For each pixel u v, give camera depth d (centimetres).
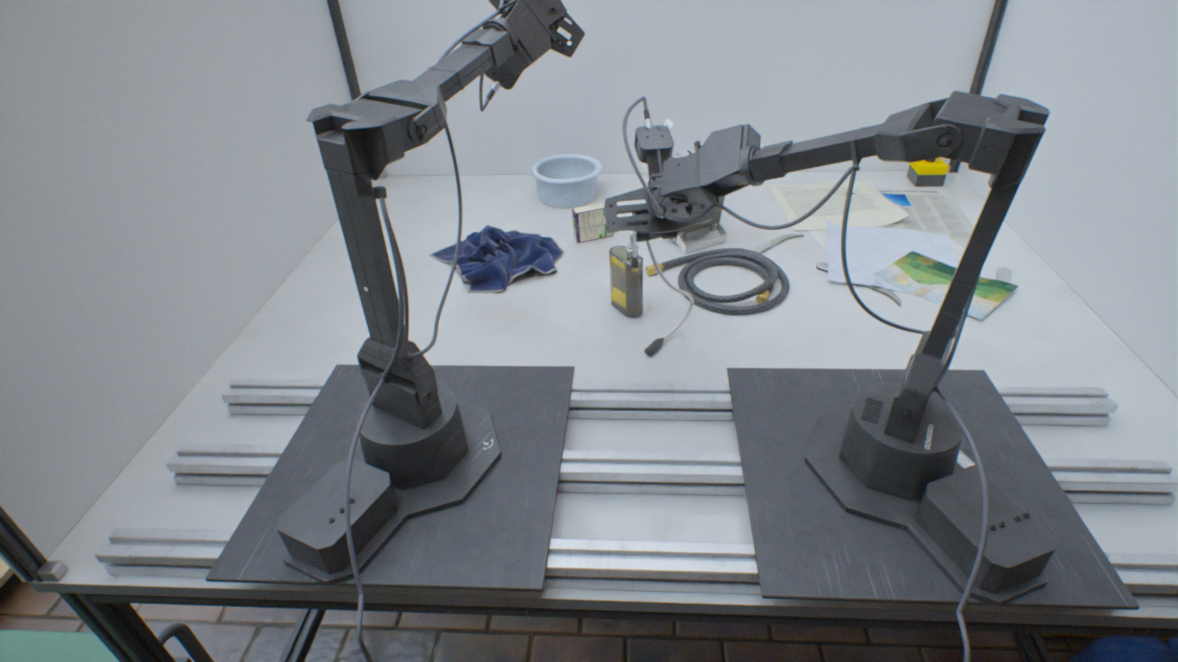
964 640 63.8
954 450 74.9
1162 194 101.0
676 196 77.5
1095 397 93.8
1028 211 136.4
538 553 74.3
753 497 79.7
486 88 163.4
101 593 79.3
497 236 138.7
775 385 96.3
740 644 153.1
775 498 79.5
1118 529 79.7
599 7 151.3
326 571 71.8
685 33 153.6
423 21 155.2
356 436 71.2
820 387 95.6
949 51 152.7
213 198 112.4
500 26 77.1
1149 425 93.6
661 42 155.0
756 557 73.0
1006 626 74.9
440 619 160.6
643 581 74.3
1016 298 120.7
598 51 156.9
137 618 90.1
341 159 63.0
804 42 153.3
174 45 103.0
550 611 78.2
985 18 148.3
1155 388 99.8
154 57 98.8
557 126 168.0
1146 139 104.3
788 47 154.1
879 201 152.8
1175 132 98.6
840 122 163.5
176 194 103.6
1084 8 119.2
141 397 96.5
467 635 157.0
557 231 148.5
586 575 73.8
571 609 78.2
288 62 135.8
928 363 70.5
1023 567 66.1
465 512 79.3
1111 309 112.0
